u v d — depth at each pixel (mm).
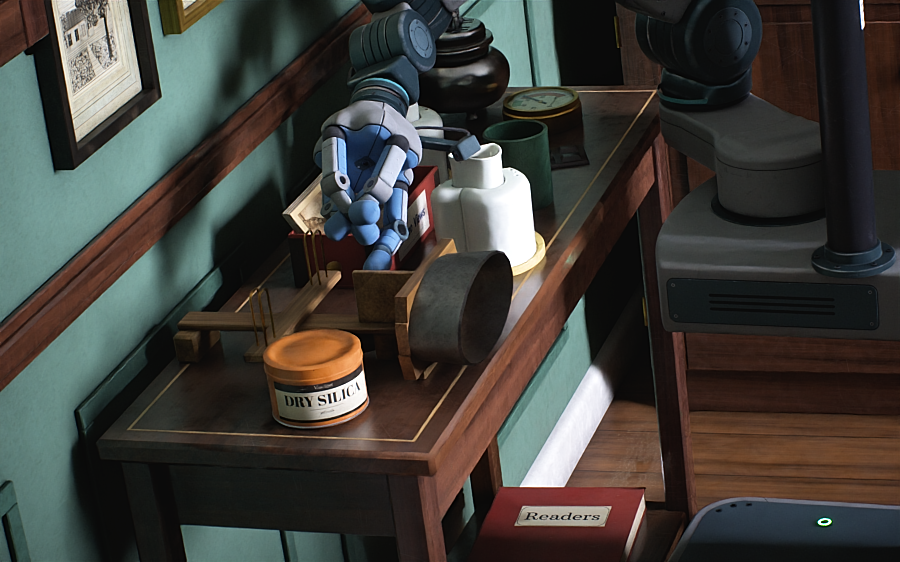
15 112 2123
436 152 2693
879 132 3616
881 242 2529
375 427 2181
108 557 2290
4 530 2104
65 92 2170
